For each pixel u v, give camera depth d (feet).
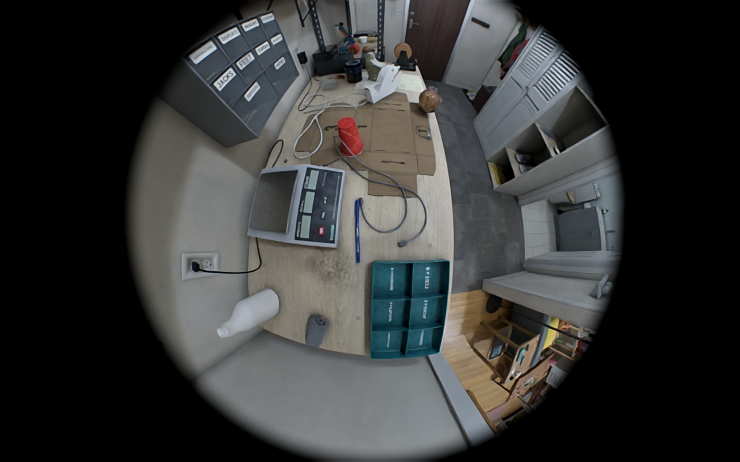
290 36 0.852
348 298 1.062
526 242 3.899
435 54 4.256
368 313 1.031
